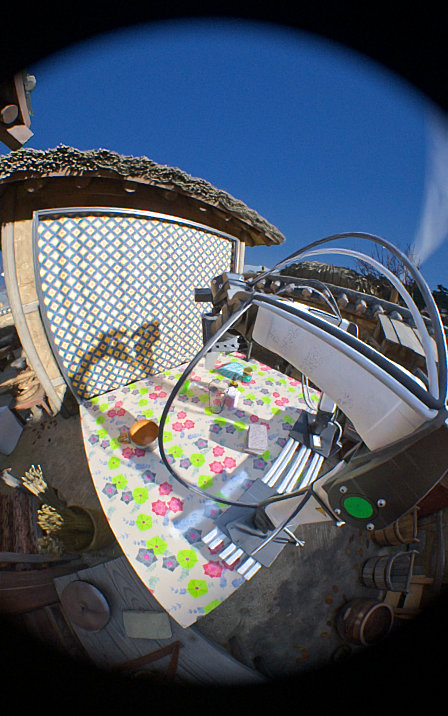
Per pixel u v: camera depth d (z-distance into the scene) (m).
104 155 0.292
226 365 0.990
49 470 0.622
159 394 0.729
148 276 0.633
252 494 0.286
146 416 0.590
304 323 0.086
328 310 1.430
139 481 0.330
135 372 0.794
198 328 1.003
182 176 0.702
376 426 0.052
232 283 0.232
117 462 0.372
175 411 0.637
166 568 0.103
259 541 0.159
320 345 0.103
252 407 0.676
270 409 0.660
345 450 0.969
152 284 0.662
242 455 0.450
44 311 0.341
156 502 0.278
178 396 0.728
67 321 0.452
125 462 0.380
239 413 0.642
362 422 0.064
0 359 1.609
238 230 1.902
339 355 0.087
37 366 0.871
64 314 0.433
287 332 0.134
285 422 0.580
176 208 1.198
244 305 0.151
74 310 0.454
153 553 0.136
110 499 0.248
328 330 0.071
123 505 0.244
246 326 0.179
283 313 0.105
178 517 0.245
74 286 0.420
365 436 0.058
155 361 0.864
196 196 0.945
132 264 0.550
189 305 0.871
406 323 0.662
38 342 0.847
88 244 0.379
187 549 0.160
